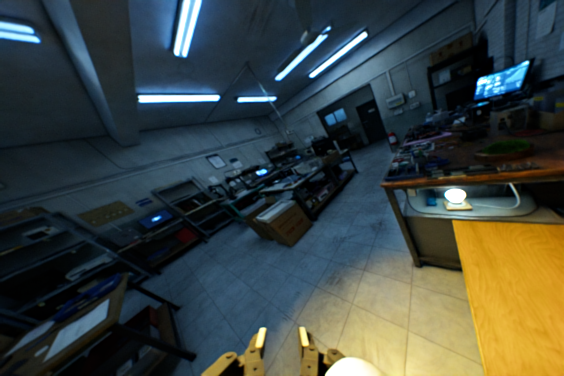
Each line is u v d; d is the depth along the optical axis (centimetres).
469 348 66.0
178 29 130.7
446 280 92.4
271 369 83.5
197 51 163.7
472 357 63.6
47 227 193.0
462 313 76.8
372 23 235.3
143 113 236.1
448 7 224.3
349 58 312.9
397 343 75.3
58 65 125.6
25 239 195.3
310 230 198.4
